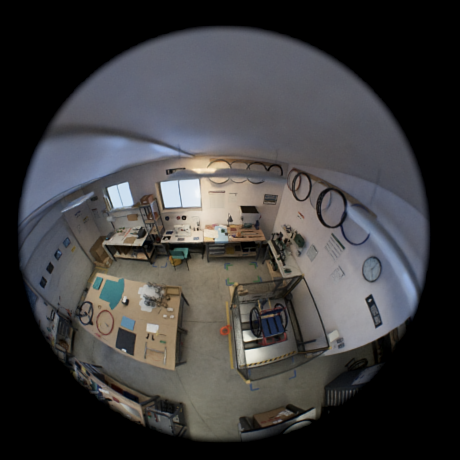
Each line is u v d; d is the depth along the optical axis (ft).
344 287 3.467
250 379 2.207
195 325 6.962
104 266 9.616
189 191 9.826
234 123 1.563
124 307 4.829
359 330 1.618
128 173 7.550
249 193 9.774
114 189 8.599
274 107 0.810
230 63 0.220
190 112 1.062
